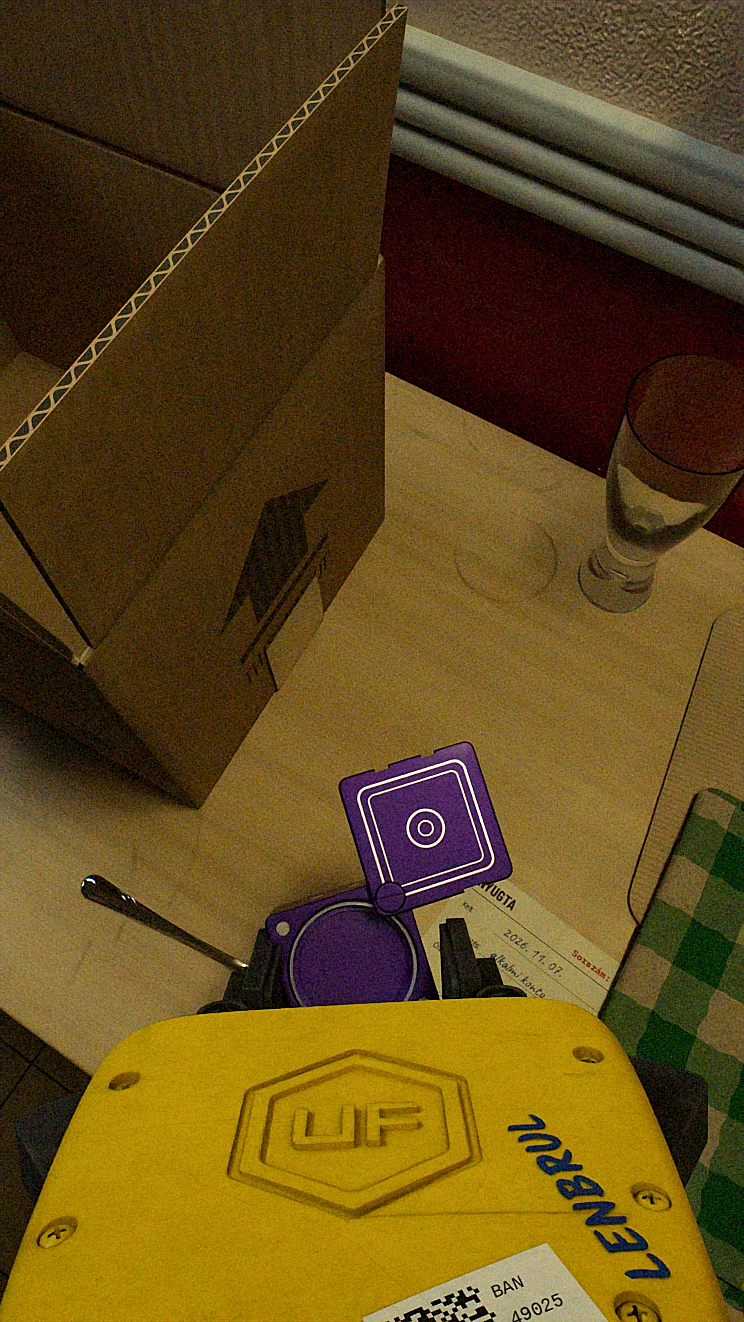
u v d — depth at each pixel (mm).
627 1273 105
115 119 339
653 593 489
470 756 244
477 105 375
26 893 425
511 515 508
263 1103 141
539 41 350
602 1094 142
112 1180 126
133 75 317
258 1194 119
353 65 230
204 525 298
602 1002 406
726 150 345
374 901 236
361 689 466
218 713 400
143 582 277
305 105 224
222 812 441
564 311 458
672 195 366
